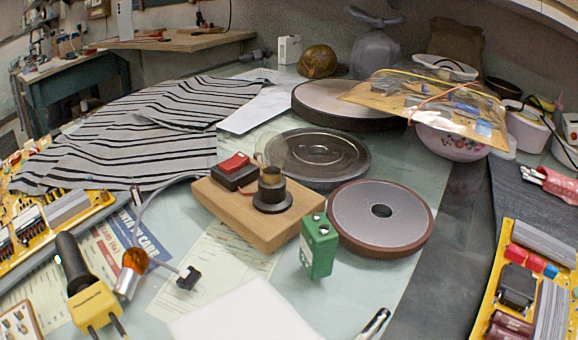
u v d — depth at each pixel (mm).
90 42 1662
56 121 1724
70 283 159
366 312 200
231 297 170
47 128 1127
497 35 503
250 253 249
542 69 463
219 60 896
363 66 569
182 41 782
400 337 178
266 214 243
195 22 1017
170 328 150
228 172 264
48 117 1659
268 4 816
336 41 759
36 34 2641
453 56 549
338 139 379
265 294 173
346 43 746
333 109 434
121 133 399
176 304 201
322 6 728
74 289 162
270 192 238
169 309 197
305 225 202
